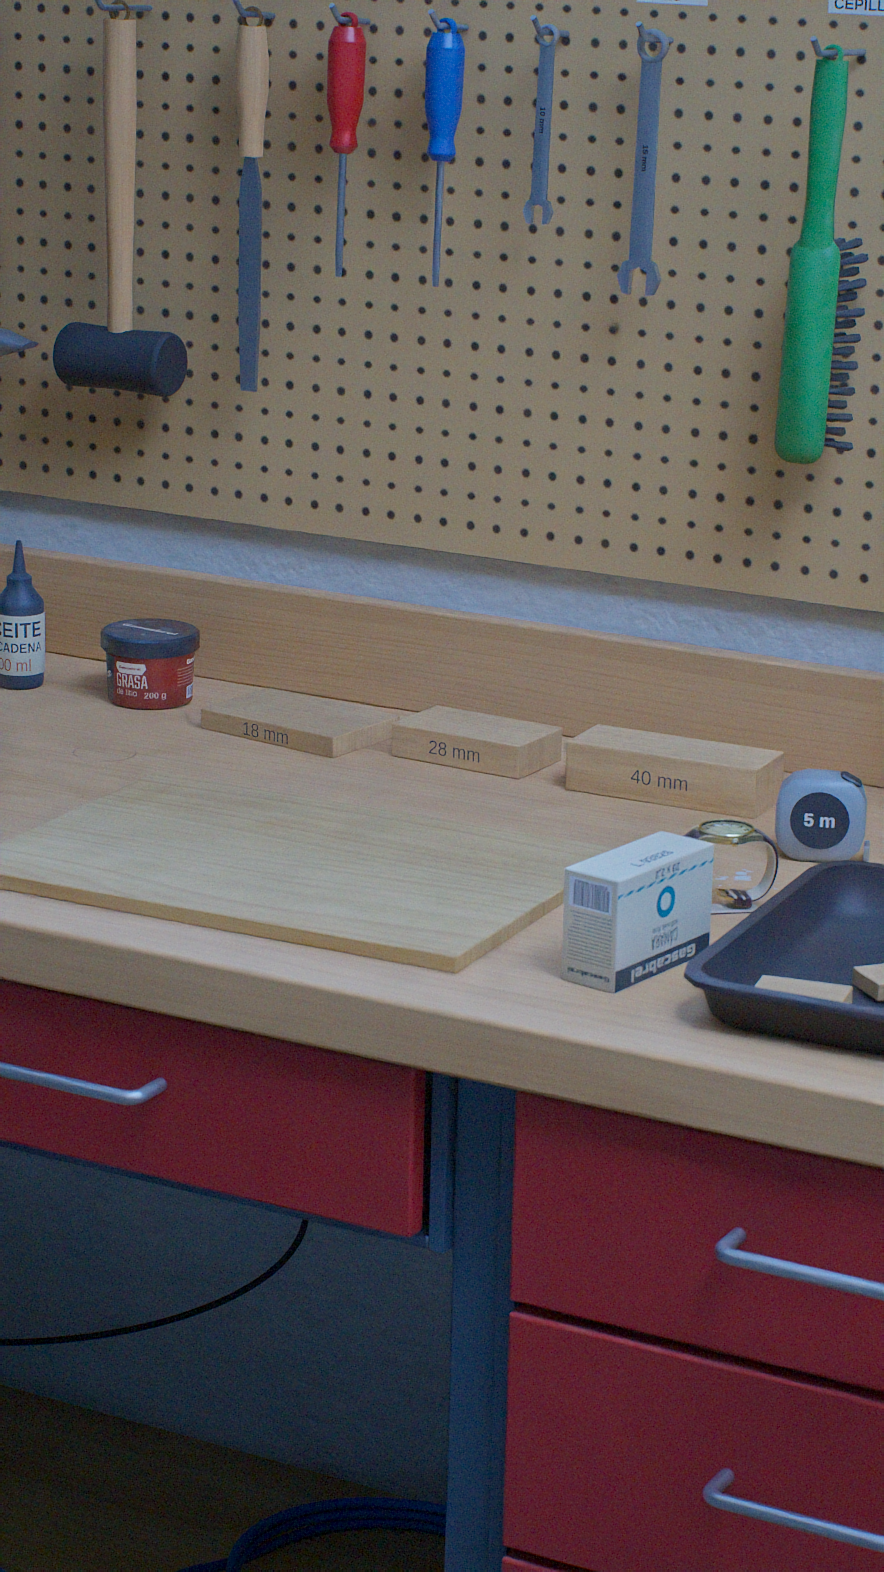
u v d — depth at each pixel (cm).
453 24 277.8
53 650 314.6
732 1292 223.5
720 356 277.5
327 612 299.8
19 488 313.1
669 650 285.0
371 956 237.0
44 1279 335.8
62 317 306.5
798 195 271.2
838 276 263.1
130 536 310.6
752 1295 222.8
